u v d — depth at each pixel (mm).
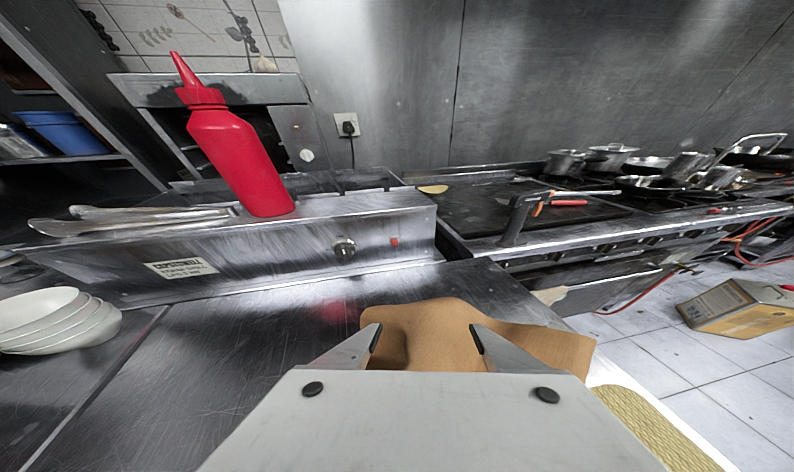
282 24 670
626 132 1229
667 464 179
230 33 661
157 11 604
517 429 54
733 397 943
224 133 263
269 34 679
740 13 913
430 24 738
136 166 603
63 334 251
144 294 403
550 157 998
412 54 785
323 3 655
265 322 322
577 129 1149
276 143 845
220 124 258
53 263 321
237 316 334
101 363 274
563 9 782
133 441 205
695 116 1250
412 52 781
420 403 62
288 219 352
